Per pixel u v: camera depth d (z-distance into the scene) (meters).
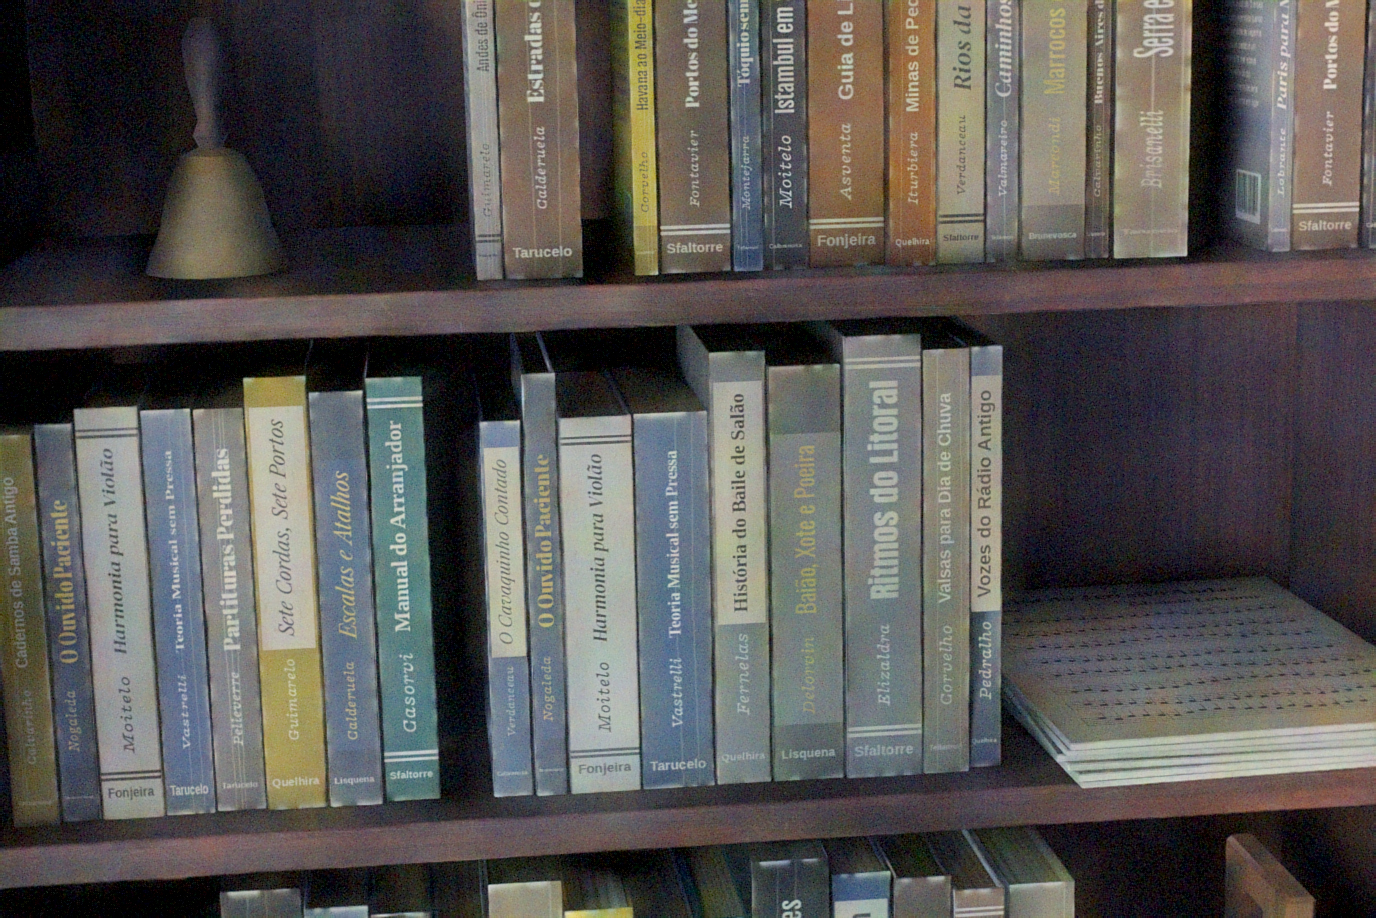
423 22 1.457
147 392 1.258
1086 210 1.246
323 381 1.264
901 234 1.231
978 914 1.314
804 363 1.264
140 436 1.219
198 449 1.219
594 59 1.473
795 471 1.251
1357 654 1.407
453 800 1.266
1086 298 1.219
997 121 1.228
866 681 1.276
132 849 1.219
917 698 1.281
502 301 1.186
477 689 1.457
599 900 1.307
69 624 1.225
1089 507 1.565
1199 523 1.575
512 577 1.247
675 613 1.259
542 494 1.238
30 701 1.227
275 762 1.251
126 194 1.457
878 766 1.286
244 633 1.240
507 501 1.239
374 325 1.181
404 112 1.466
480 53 1.195
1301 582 1.568
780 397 1.243
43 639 1.222
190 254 1.248
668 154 1.213
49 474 1.209
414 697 1.256
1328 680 1.358
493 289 1.185
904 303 1.209
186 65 1.254
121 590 1.224
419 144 1.471
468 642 1.536
